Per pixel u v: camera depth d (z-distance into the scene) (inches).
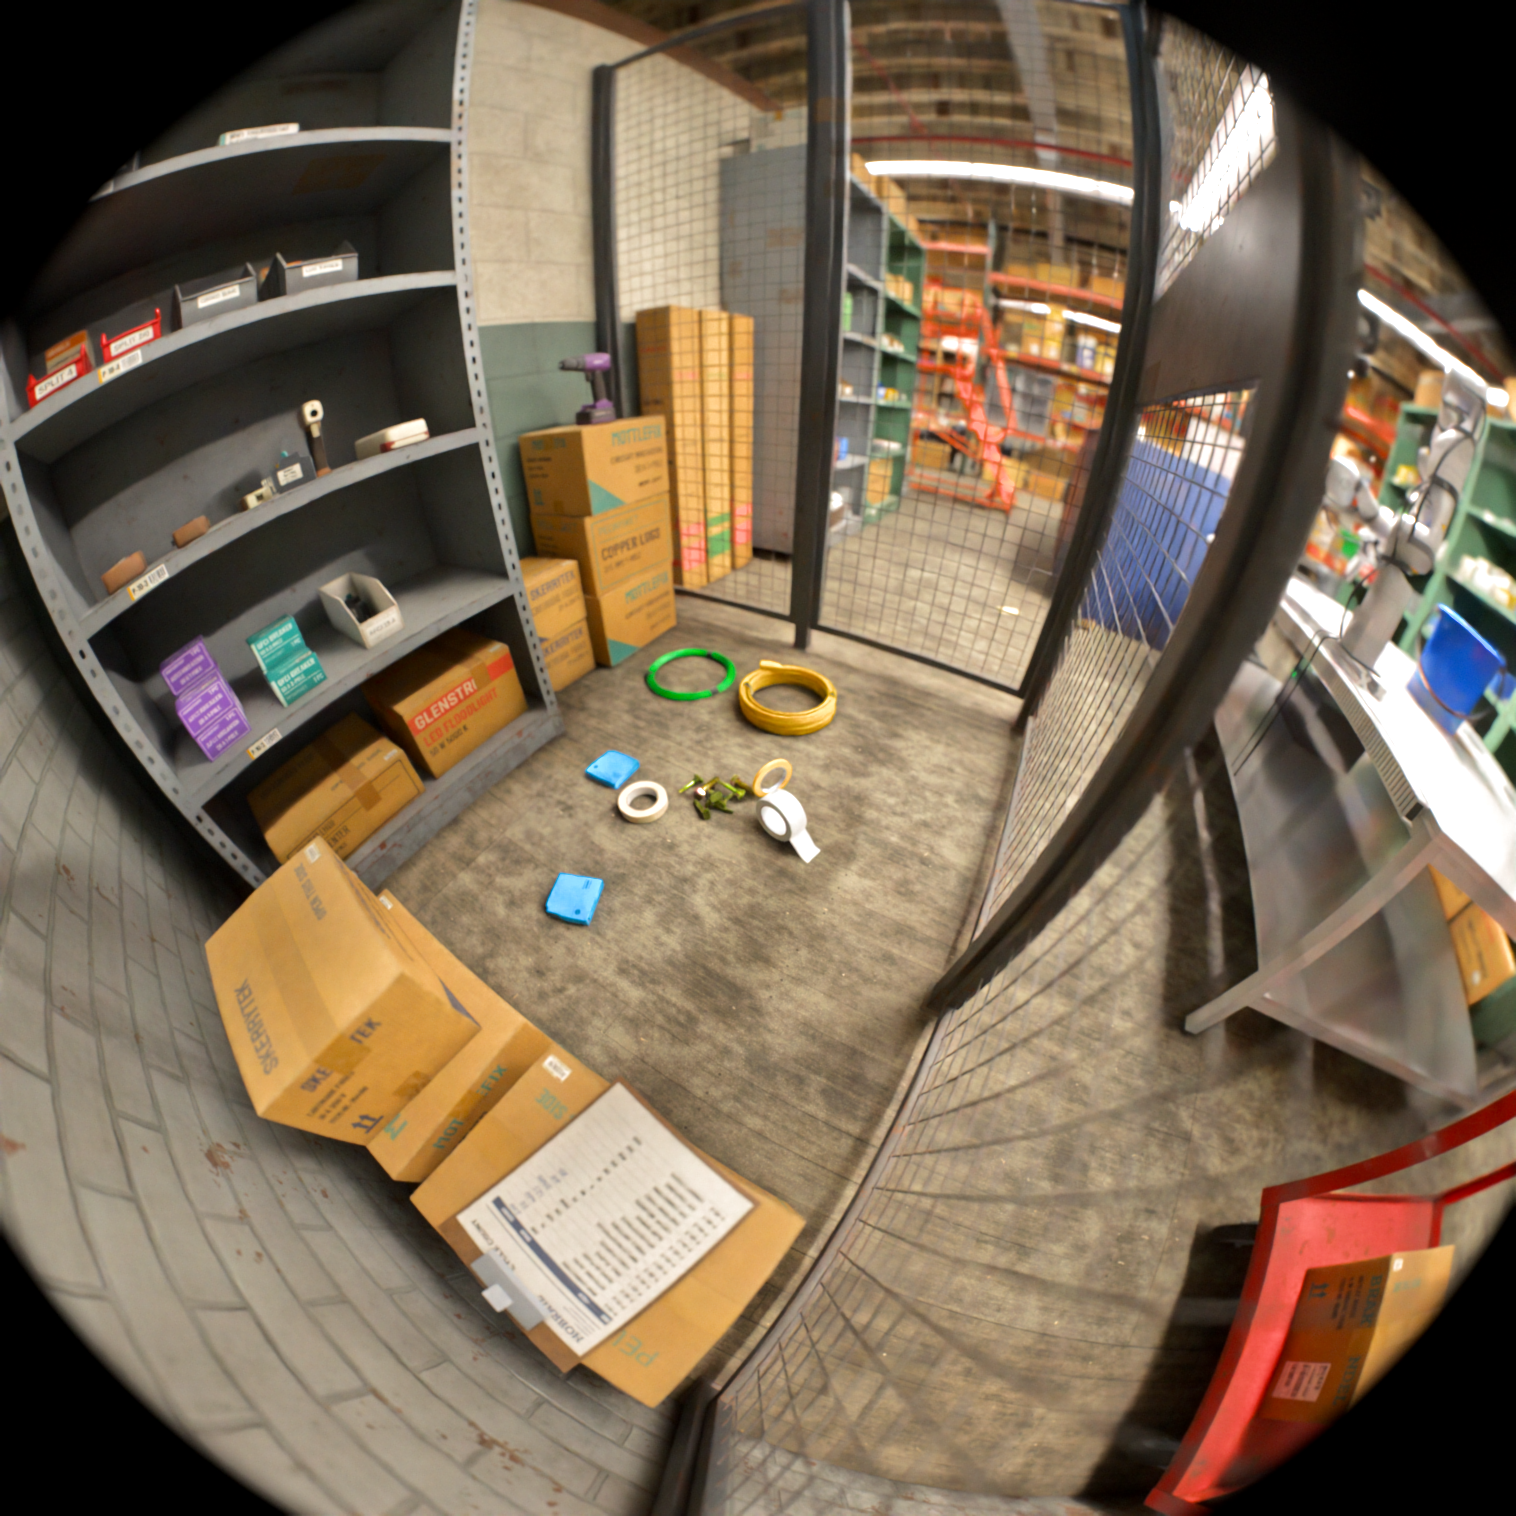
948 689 62.00
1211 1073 4.97
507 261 32.42
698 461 68.17
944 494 161.79
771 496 85.25
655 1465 6.53
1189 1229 16.19
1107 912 37.24
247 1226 7.00
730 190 44.49
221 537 17.26
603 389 47.07
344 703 43.83
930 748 53.29
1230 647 9.12
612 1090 19.56
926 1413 11.14
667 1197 16.08
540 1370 10.83
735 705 58.58
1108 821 14.92
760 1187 23.81
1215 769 51.46
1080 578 40.99
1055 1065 28.16
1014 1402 10.37
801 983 34.28
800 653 67.62
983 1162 23.89
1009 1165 23.44
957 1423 10.07
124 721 14.62
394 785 38.91
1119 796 14.66
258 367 19.24
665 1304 12.52
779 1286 18.97
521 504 54.40
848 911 38.71
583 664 62.69
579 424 48.16
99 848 13.27
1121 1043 28.46
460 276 20.46
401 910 25.97
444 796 43.07
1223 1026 27.35
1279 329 4.10
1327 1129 16.52
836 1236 18.44
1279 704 48.36
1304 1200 10.57
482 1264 12.41
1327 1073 20.33
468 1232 13.60
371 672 31.85
